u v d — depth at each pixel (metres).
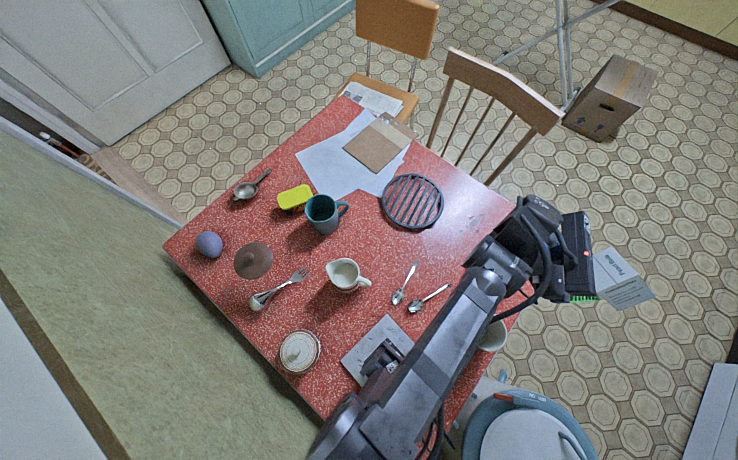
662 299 1.415
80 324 0.340
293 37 2.017
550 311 1.394
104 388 0.291
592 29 2.208
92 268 0.464
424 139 1.803
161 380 0.366
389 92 1.325
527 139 0.865
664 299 1.415
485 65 0.823
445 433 0.576
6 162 0.547
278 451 0.431
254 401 0.502
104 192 0.880
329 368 0.629
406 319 0.668
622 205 1.617
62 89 1.452
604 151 1.762
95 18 1.397
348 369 0.619
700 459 1.102
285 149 0.859
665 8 2.068
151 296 0.539
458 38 2.173
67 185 0.690
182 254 0.732
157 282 0.614
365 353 0.631
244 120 1.868
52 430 0.223
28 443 0.205
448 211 0.777
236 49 1.890
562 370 1.294
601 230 1.559
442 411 0.280
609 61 1.644
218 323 0.685
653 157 1.744
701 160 1.734
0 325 0.263
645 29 2.206
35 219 0.457
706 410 1.193
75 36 1.382
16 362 0.246
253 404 0.491
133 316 0.438
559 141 1.793
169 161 1.744
